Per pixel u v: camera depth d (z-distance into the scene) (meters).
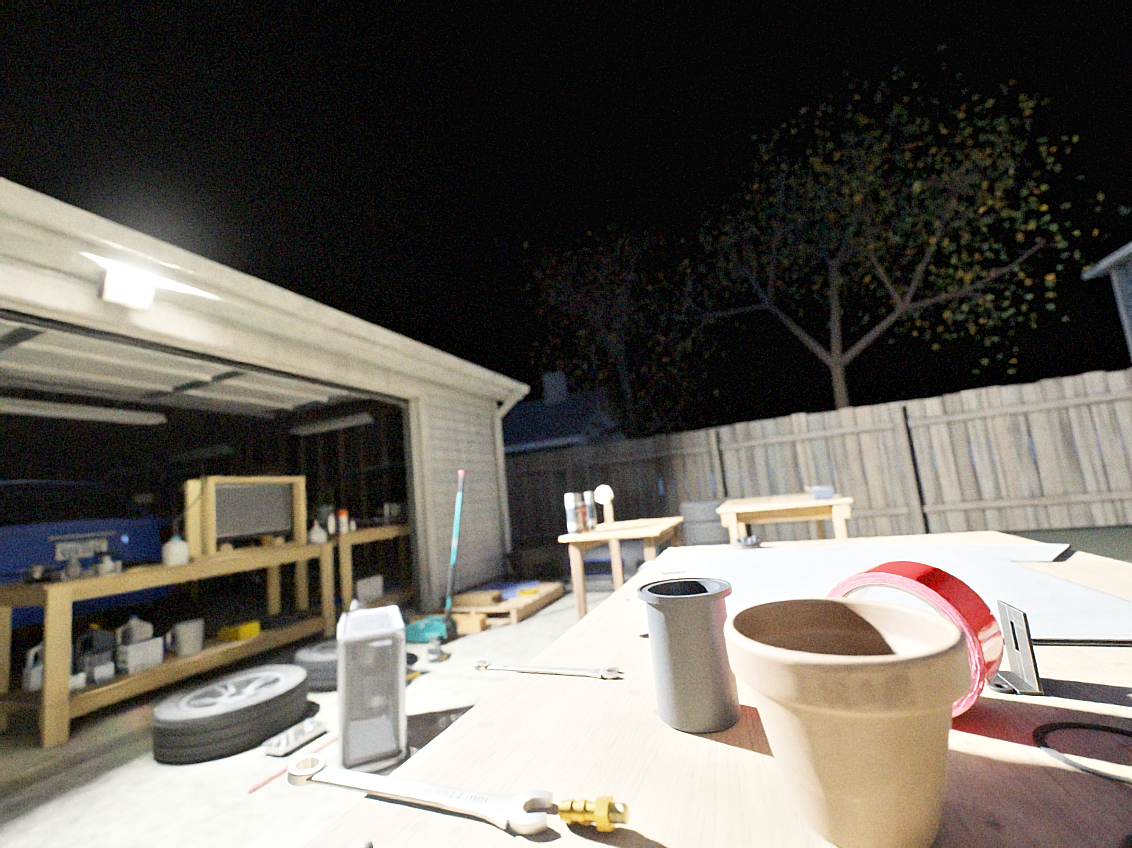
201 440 8.217
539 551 5.566
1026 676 0.364
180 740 2.037
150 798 1.795
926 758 0.211
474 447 5.534
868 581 0.355
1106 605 0.515
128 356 3.405
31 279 2.218
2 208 1.922
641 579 0.956
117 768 2.060
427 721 2.212
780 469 6.892
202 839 1.524
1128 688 0.347
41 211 1.994
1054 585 0.609
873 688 0.202
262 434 7.572
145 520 4.238
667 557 1.216
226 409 5.012
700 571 0.953
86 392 3.967
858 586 0.361
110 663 2.742
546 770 0.318
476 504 5.412
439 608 4.111
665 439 7.568
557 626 3.617
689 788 0.284
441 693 2.532
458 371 4.875
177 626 3.090
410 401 4.773
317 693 2.717
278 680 2.509
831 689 0.208
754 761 0.304
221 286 2.707
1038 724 0.314
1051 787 0.254
